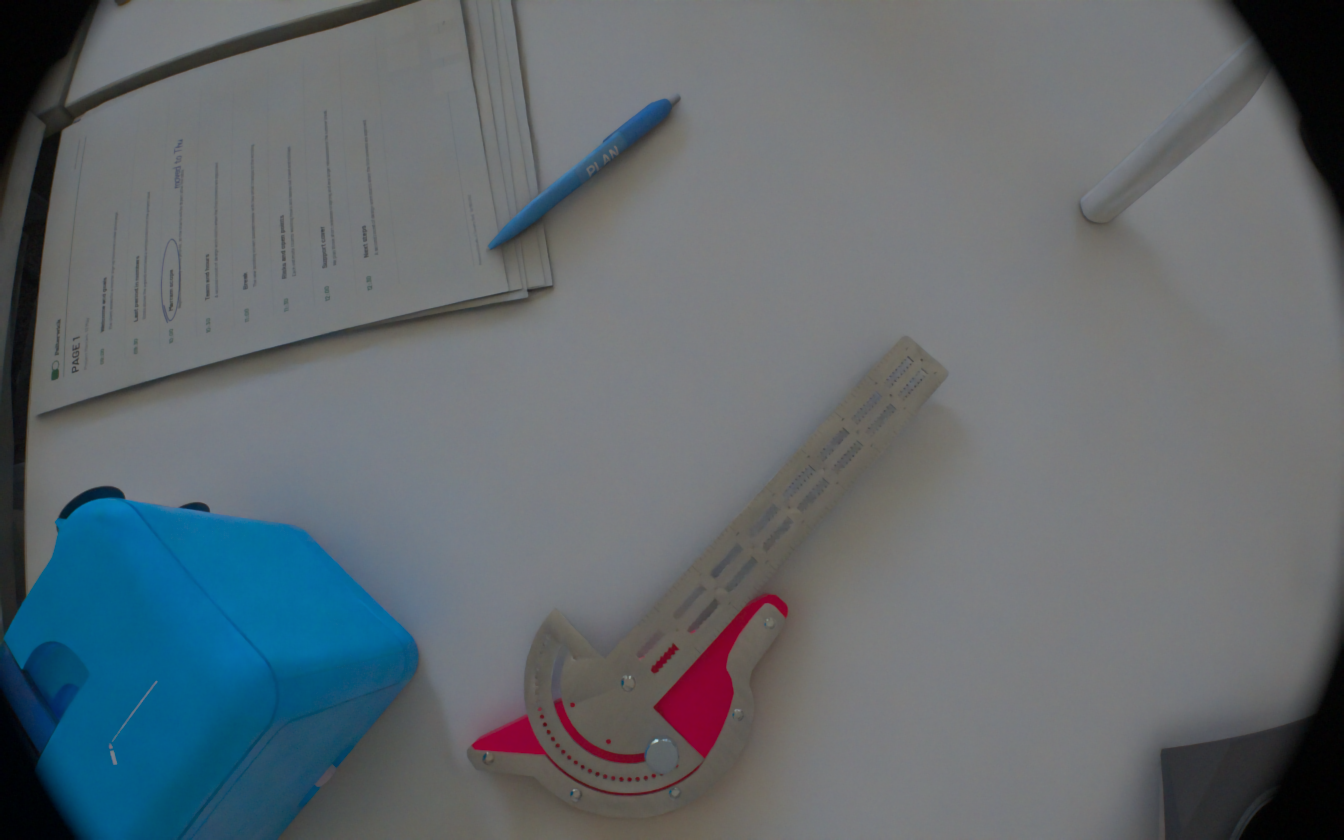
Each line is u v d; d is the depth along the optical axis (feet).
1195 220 1.113
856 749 0.912
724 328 1.058
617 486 0.999
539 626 0.952
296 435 1.017
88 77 1.173
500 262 1.063
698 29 1.198
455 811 0.892
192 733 0.537
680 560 0.974
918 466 1.006
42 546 0.972
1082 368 1.044
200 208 1.093
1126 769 0.898
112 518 0.591
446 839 0.882
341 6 1.190
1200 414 1.026
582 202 1.110
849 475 0.958
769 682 0.934
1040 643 0.944
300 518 0.987
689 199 1.112
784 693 0.931
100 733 0.534
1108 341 1.055
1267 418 1.025
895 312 1.065
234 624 0.598
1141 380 1.040
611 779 0.866
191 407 1.028
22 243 1.441
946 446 1.014
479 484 1.000
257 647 0.594
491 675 0.936
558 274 1.080
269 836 0.821
